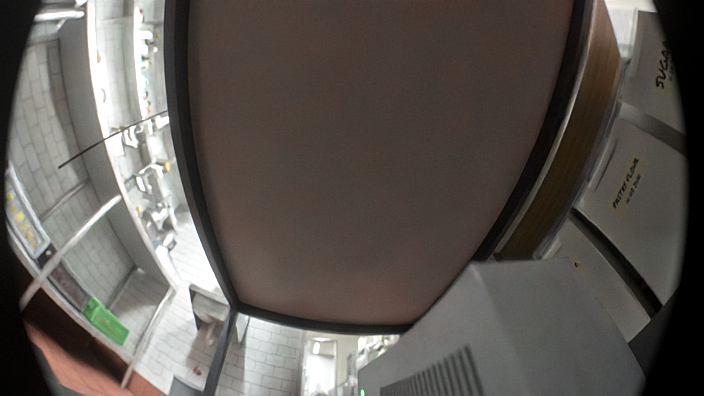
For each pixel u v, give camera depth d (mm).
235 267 658
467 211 530
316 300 765
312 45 314
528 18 233
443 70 334
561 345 51
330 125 397
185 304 1018
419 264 650
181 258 1304
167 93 279
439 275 705
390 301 788
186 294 1084
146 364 510
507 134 398
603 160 193
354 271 652
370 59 330
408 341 170
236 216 520
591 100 315
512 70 311
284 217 521
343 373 3624
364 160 439
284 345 1115
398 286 721
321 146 420
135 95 733
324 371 6310
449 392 89
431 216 532
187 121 348
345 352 4098
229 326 695
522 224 656
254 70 328
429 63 329
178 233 1413
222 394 676
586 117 359
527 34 255
